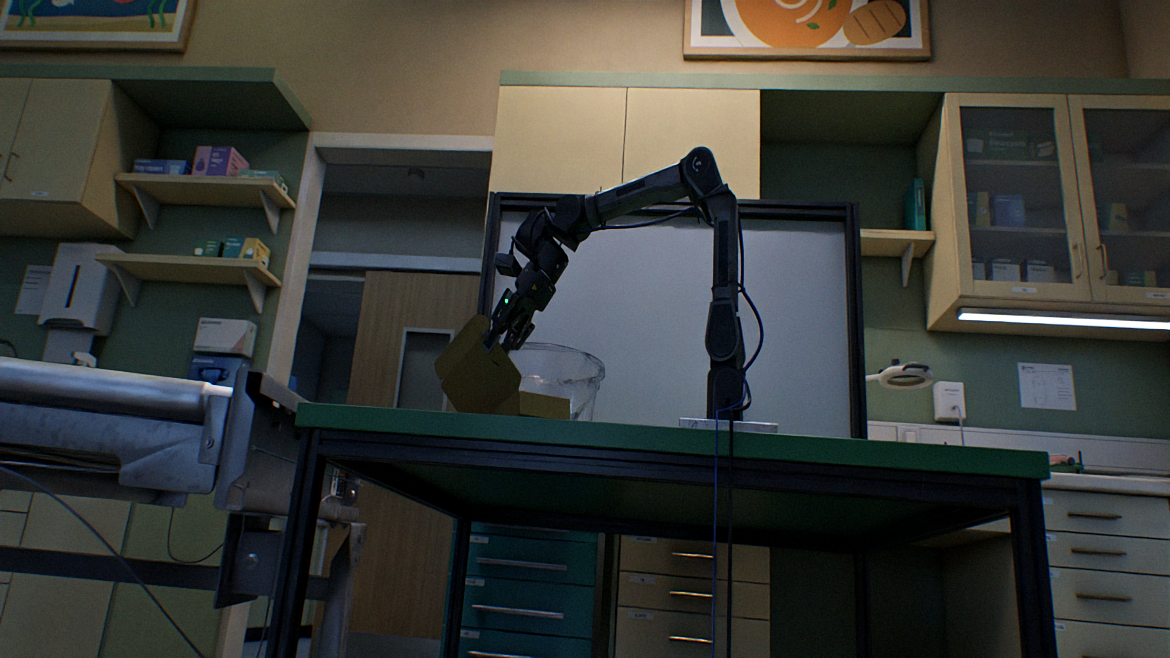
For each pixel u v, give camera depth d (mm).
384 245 4761
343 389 7970
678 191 1318
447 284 4575
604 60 3303
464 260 4595
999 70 3102
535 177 2792
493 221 2284
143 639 2380
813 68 3190
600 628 2657
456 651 1963
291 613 1090
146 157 3335
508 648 2176
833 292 2145
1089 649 1964
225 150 3182
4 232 3321
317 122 3362
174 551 2516
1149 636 1959
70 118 3076
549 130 2841
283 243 3204
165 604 2480
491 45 3383
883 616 2565
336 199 4886
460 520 2033
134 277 3175
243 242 3071
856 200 3001
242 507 1168
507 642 2181
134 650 2341
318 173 3370
